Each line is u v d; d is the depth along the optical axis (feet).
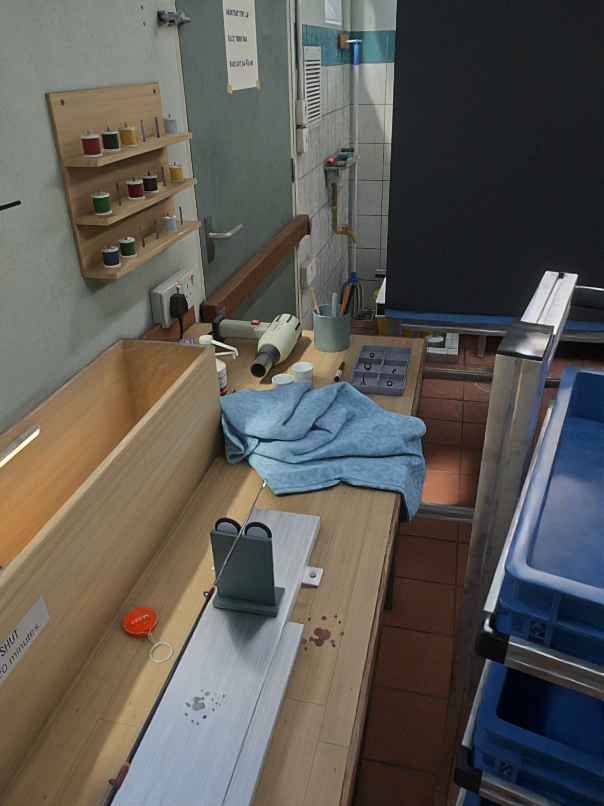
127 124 3.974
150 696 2.171
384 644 5.702
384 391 4.032
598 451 2.375
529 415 1.894
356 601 2.528
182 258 5.021
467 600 2.337
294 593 2.493
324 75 9.179
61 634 2.130
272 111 6.982
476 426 8.979
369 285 12.863
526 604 1.594
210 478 3.290
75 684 2.219
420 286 5.137
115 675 2.248
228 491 3.188
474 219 4.789
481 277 4.988
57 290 3.475
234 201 6.083
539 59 4.201
